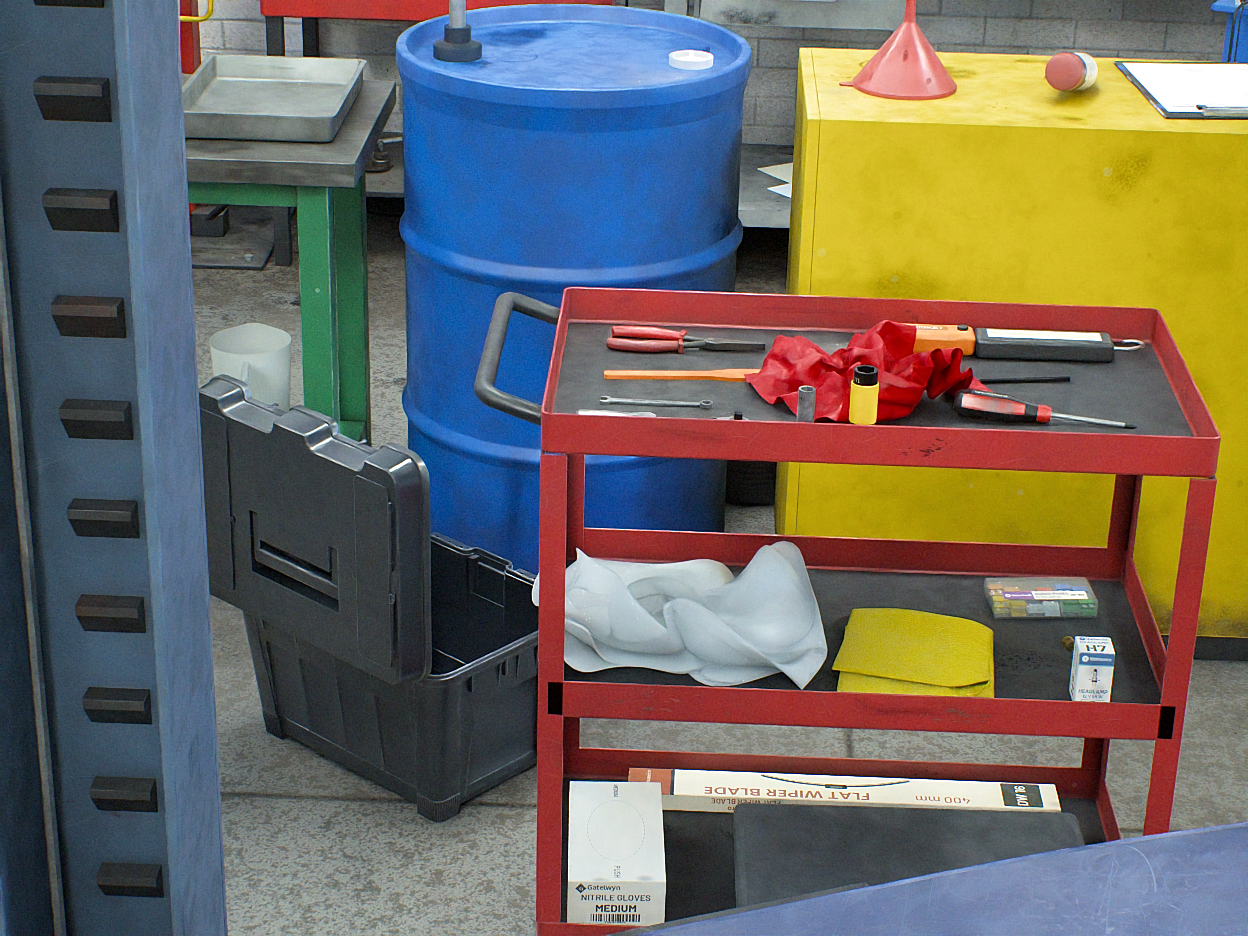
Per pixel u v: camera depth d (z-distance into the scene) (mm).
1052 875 1342
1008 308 2969
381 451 3127
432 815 3389
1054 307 2966
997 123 3551
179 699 2119
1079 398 2801
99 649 2252
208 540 3407
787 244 5841
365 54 5956
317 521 3221
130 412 2146
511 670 3379
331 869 3279
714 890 3023
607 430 2603
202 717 2225
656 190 3666
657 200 3674
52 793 2229
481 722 3415
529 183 3632
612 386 2798
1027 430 2707
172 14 1989
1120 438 2585
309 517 3231
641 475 3858
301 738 3561
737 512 4392
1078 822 3194
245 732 3613
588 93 3558
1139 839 1372
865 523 3816
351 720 3449
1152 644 2911
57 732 2291
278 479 3254
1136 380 2859
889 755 3600
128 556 2210
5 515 2138
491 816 3414
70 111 2027
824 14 5190
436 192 3732
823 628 2969
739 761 3251
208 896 2286
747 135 6006
